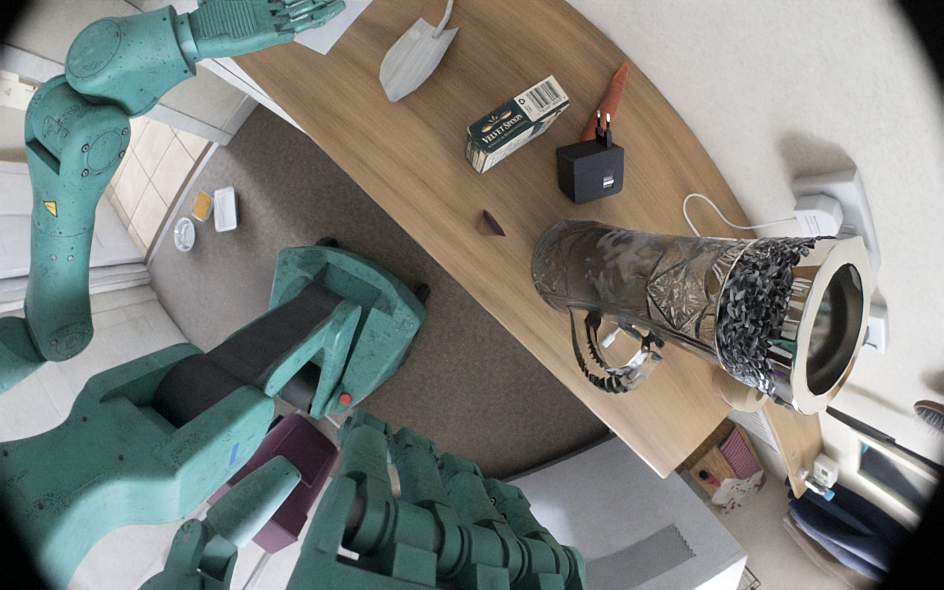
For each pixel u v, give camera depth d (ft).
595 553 2.428
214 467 0.921
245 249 4.069
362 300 3.190
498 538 0.192
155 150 3.781
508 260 1.181
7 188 1.528
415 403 4.414
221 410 1.038
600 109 1.043
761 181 0.946
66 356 0.659
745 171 0.995
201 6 0.518
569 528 2.912
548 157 1.128
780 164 0.798
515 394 4.409
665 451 1.329
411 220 1.157
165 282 4.119
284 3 0.682
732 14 0.541
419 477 0.246
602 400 1.271
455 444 4.524
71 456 0.396
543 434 4.520
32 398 1.283
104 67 0.362
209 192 3.932
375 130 1.106
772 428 1.380
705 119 0.994
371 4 1.019
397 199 1.145
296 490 2.941
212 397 1.094
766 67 0.582
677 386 1.273
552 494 3.567
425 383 4.369
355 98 1.085
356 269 3.073
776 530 2.379
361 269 3.073
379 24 1.036
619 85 1.021
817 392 0.228
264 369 1.482
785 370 0.223
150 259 4.049
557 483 3.726
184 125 2.847
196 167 3.870
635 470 3.287
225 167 3.885
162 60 0.497
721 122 0.930
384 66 0.994
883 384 0.668
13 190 1.654
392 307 2.971
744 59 0.633
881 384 0.683
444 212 1.154
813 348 0.282
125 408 0.723
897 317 0.514
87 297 0.709
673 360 1.252
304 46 1.041
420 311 3.212
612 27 0.988
